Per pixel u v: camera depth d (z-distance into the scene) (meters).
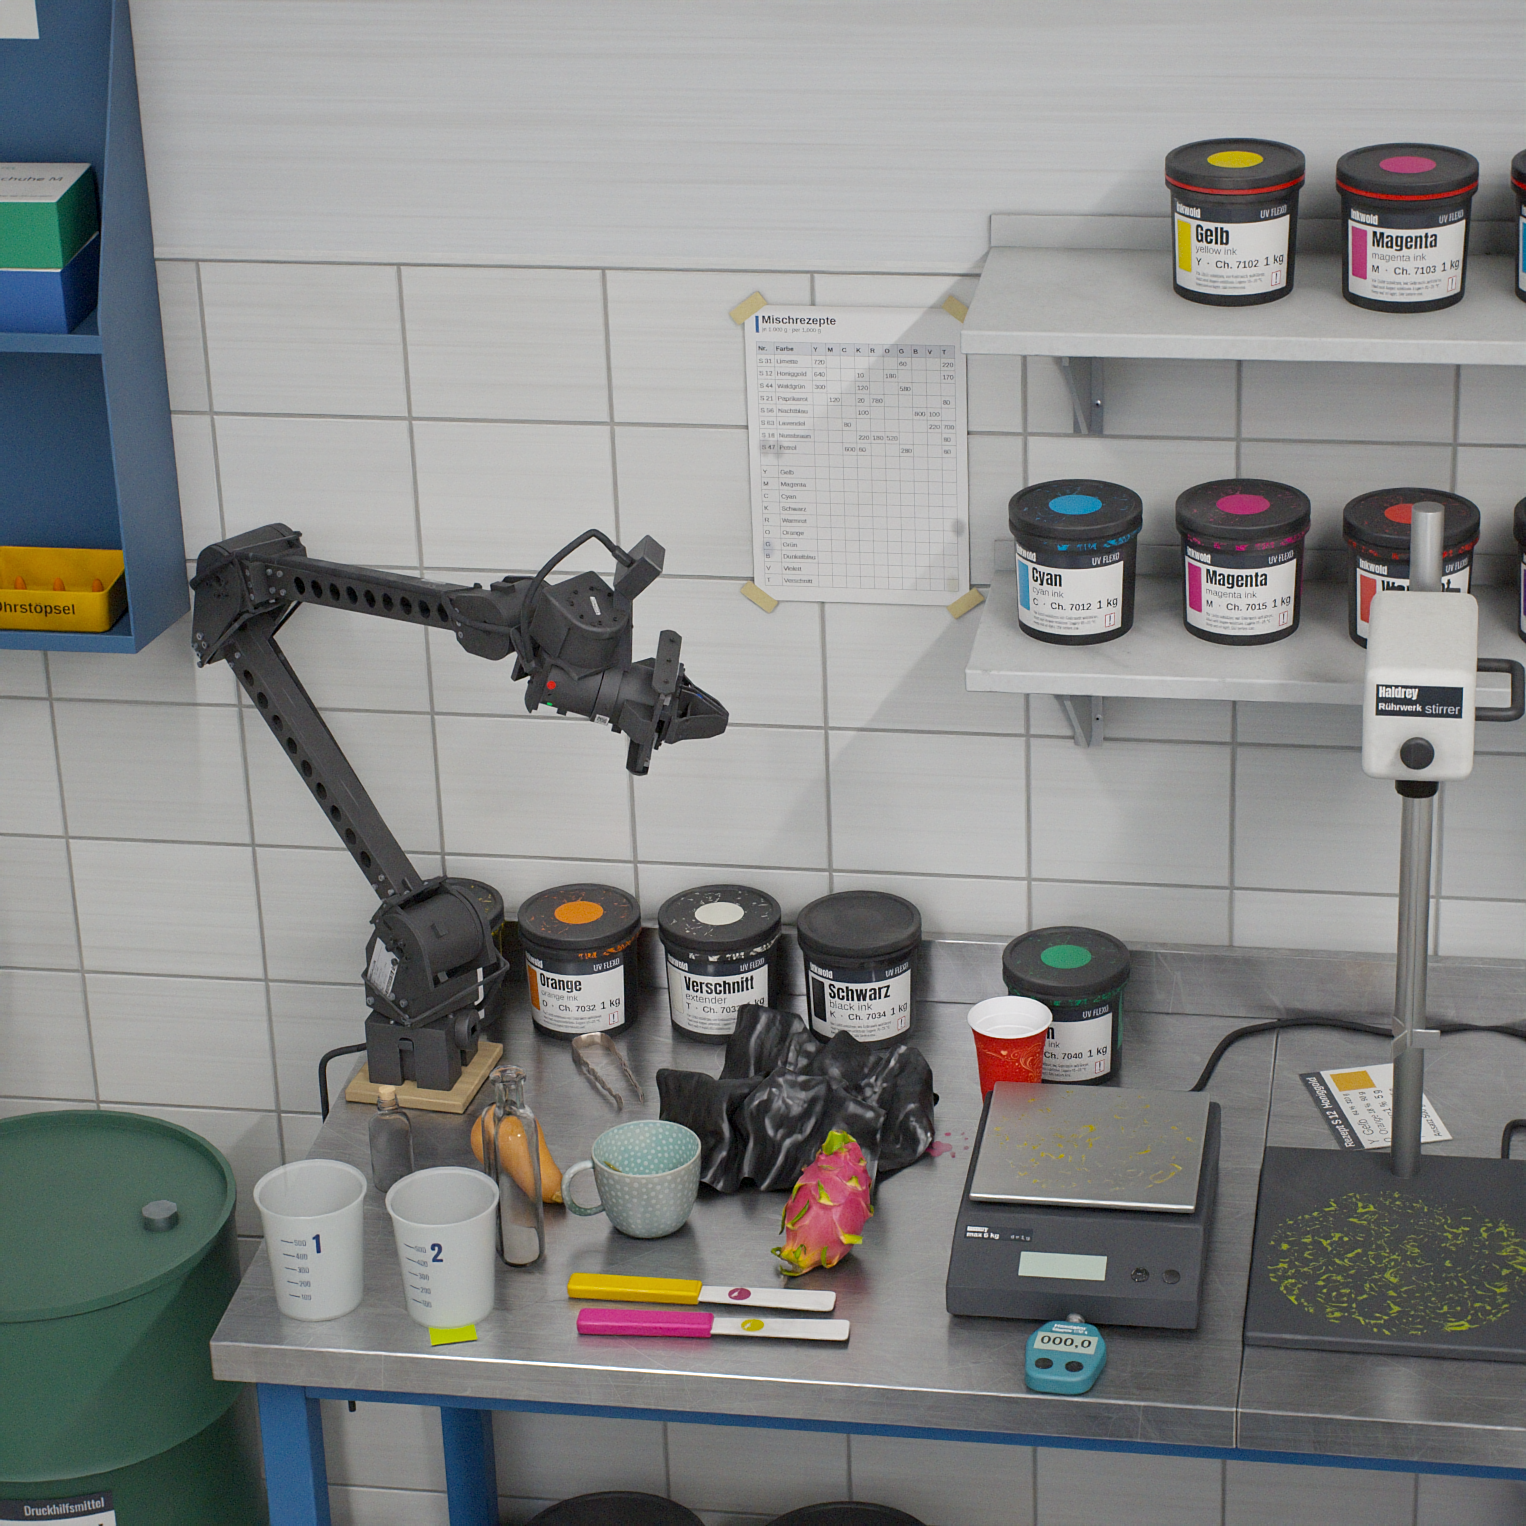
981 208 3.773
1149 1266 3.559
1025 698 3.972
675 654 3.623
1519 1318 3.522
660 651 3.620
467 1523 4.406
